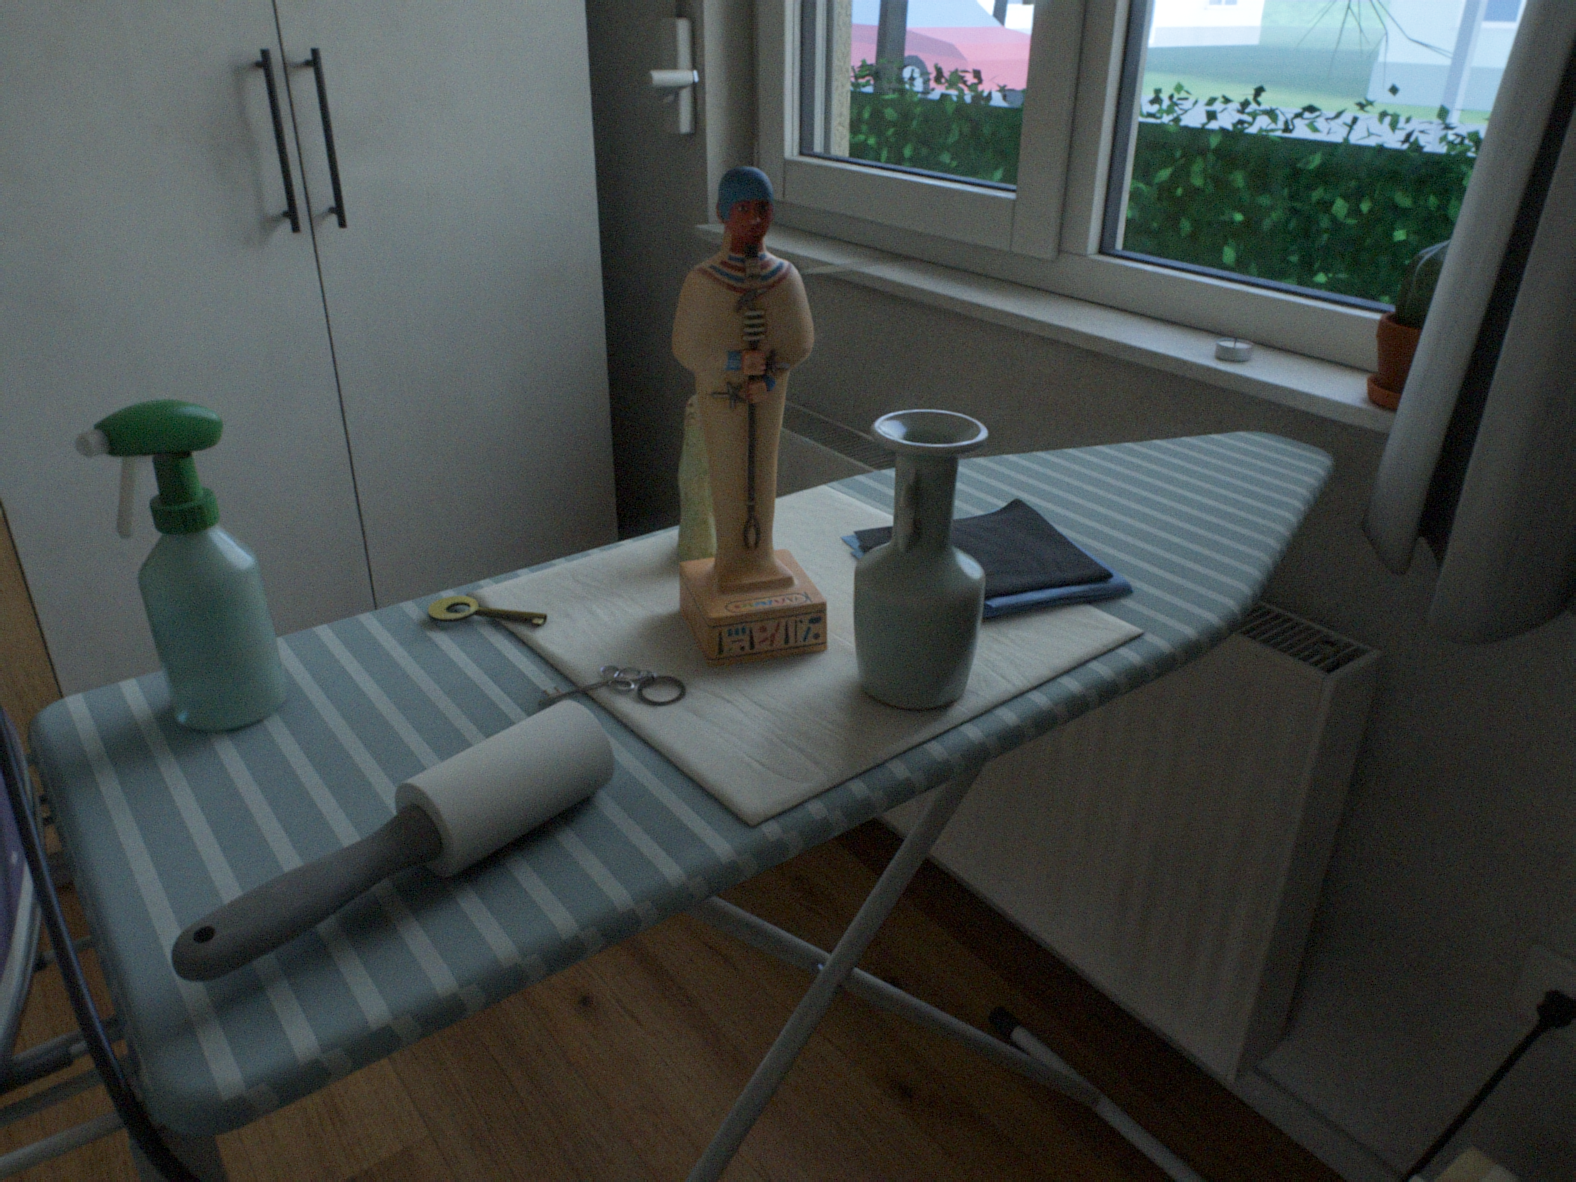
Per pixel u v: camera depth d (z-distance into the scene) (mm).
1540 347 829
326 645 789
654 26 1957
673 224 2071
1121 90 1416
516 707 724
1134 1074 1561
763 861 615
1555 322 820
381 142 1701
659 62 1973
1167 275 1407
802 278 1821
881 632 697
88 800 638
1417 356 1044
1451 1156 1313
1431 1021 1288
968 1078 1552
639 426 2367
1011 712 725
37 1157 465
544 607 836
